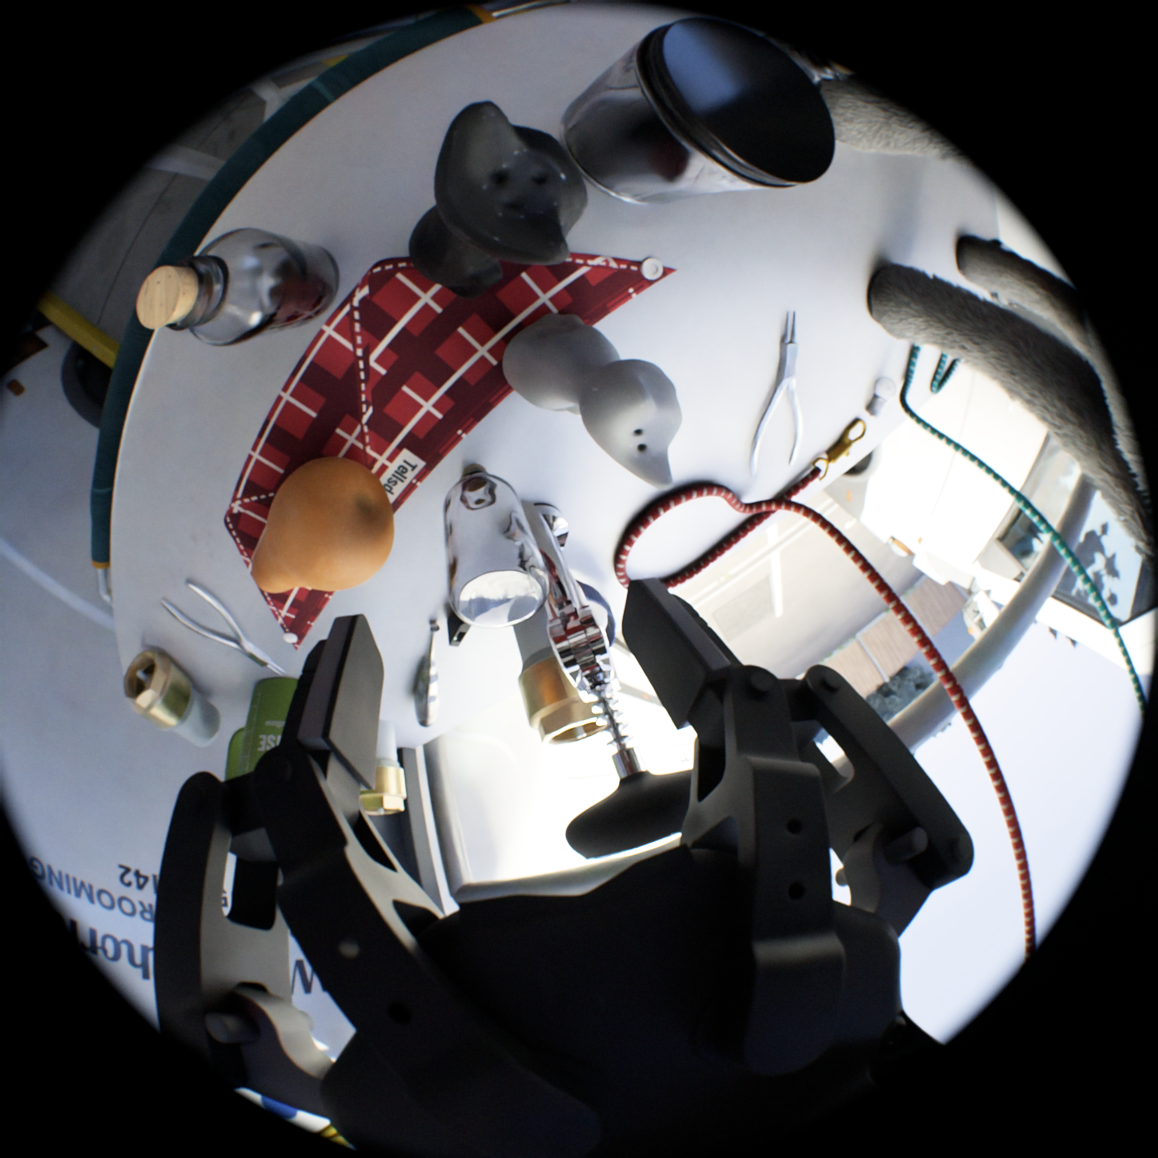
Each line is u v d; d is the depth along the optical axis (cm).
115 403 7.5
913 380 19.7
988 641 14.9
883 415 23.0
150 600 15.2
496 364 14.6
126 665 17.5
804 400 20.4
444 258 7.5
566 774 120.2
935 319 8.9
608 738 167.9
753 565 302.8
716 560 31.3
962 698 10.6
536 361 11.8
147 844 15.6
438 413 15.7
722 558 33.3
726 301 13.9
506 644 33.5
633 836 8.9
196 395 9.2
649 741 213.5
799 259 11.5
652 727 235.7
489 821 79.2
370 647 7.7
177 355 7.2
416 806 42.5
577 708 22.2
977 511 67.0
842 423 22.9
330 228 6.9
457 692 38.4
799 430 21.9
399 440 16.1
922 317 9.8
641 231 10.5
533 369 12.1
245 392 10.7
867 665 809.7
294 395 12.0
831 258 11.0
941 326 8.8
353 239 7.8
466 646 31.9
